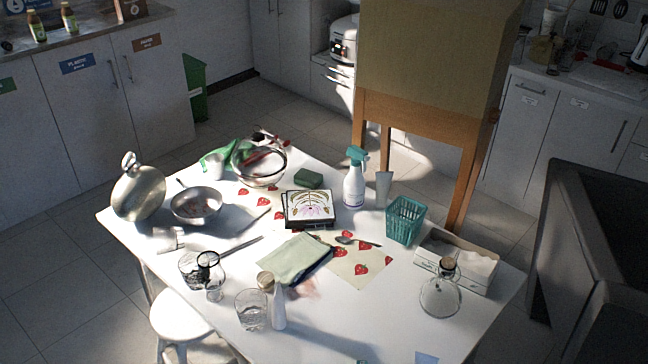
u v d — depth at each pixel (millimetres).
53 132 2575
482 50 1551
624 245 1992
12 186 2534
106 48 2598
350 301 1372
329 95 3587
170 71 2954
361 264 1478
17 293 2282
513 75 2430
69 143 2667
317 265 1470
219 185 1775
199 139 3359
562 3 2668
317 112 3691
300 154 1943
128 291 2306
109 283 2342
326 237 1567
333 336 1280
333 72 3451
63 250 2506
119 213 1515
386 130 2274
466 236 2654
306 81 3690
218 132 3436
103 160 2869
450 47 1597
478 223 2740
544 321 2223
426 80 1702
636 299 1370
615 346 1476
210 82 3819
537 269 2063
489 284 1378
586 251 1498
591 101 2232
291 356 1231
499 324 2205
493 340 2137
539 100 2397
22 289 2302
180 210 1627
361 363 1213
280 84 4001
